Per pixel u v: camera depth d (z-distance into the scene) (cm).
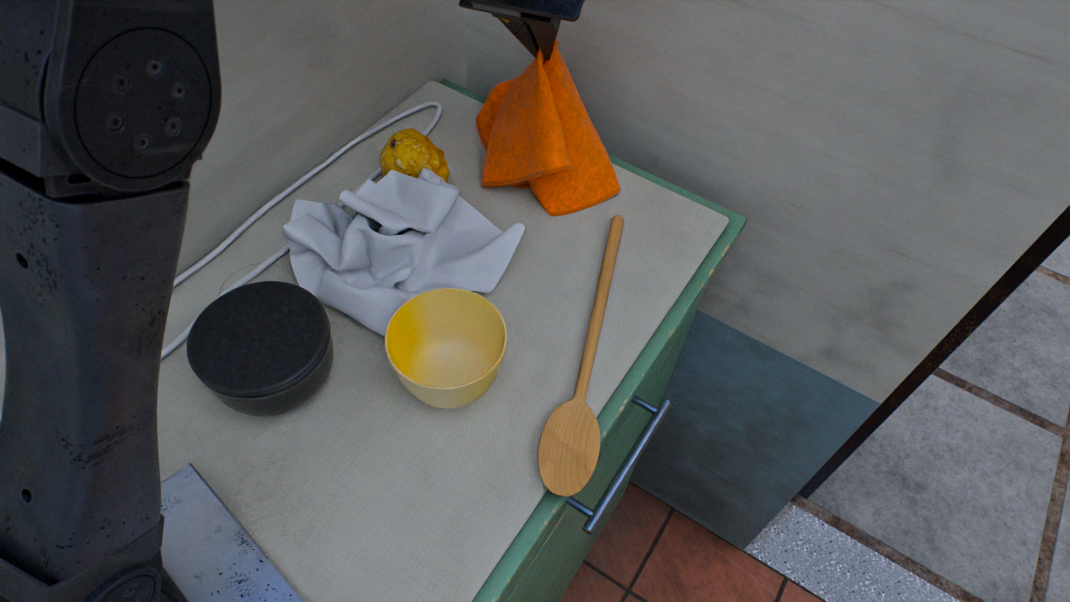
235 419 56.0
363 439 55.4
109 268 26.4
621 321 63.5
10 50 21.8
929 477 150.0
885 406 111.7
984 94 57.8
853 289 79.2
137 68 23.3
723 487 126.7
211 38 25.4
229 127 62.0
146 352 30.0
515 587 64.8
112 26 21.9
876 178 68.3
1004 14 53.2
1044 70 54.2
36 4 22.1
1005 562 139.8
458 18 83.6
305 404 57.0
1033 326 175.7
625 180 74.6
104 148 23.5
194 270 64.2
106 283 26.6
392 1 72.3
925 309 75.5
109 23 21.8
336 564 49.6
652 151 82.1
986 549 141.2
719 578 135.8
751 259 84.9
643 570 136.1
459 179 73.6
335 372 58.9
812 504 145.5
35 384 29.8
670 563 137.1
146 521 35.0
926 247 70.4
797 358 92.3
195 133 26.6
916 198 67.4
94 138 23.0
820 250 78.1
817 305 83.9
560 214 70.8
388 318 59.9
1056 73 53.9
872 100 63.3
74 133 22.3
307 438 55.2
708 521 139.4
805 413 99.1
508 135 69.0
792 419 101.7
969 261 68.8
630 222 70.9
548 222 70.4
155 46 23.5
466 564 50.1
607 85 79.2
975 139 60.6
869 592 135.4
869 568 138.1
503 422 56.9
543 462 53.9
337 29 67.5
